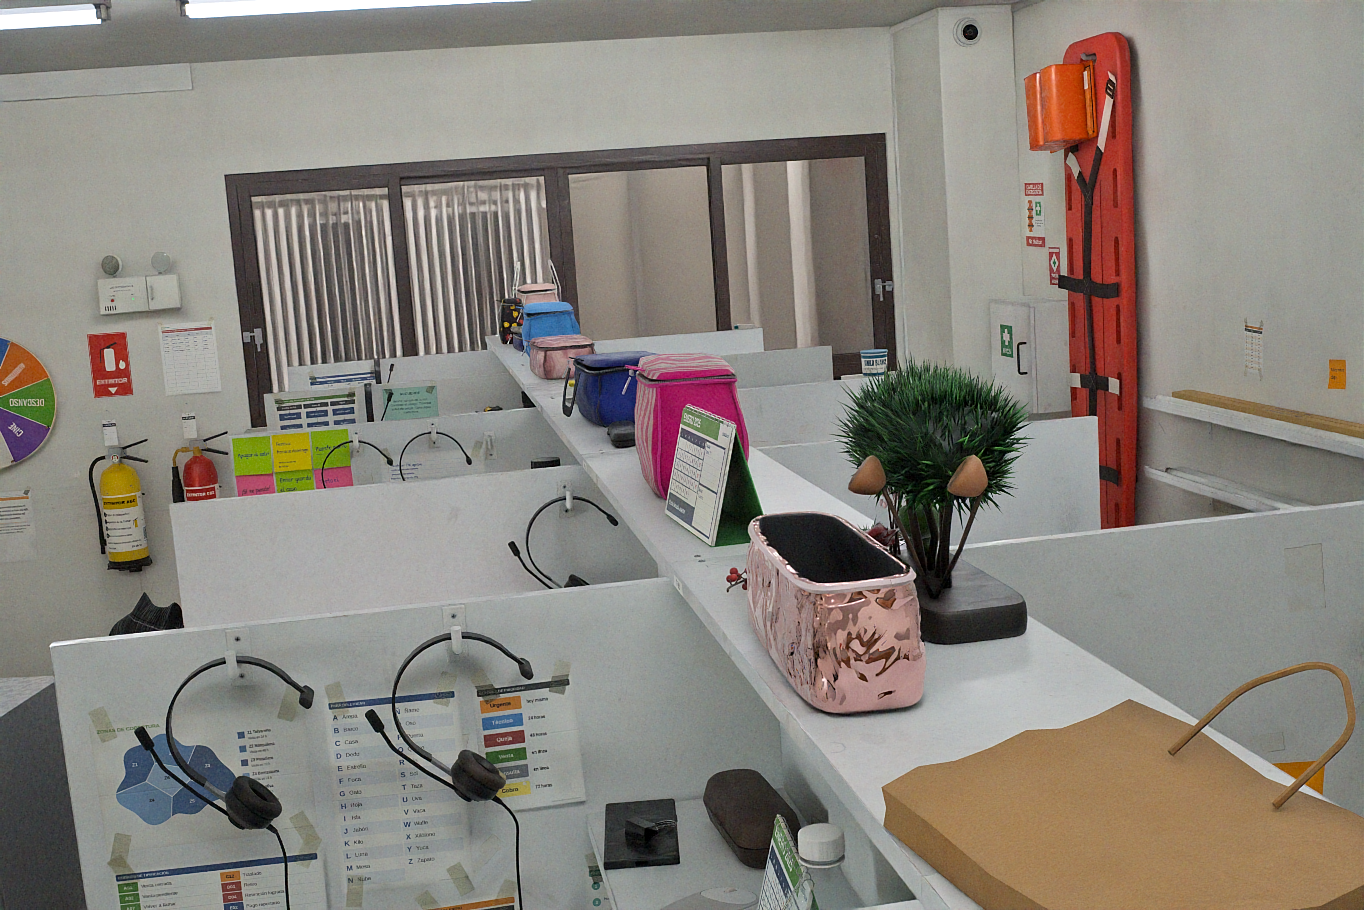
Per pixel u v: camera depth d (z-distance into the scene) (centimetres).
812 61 640.0
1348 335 398.4
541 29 575.0
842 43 641.2
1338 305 401.5
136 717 158.9
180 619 337.3
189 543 239.5
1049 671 120.2
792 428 340.9
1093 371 529.5
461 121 618.8
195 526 239.3
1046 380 568.1
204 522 239.5
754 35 634.4
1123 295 503.9
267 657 160.4
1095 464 264.0
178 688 155.3
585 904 170.2
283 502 241.2
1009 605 129.6
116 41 519.3
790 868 122.1
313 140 609.9
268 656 160.4
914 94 622.8
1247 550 178.3
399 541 245.2
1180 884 73.1
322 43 568.3
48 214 596.3
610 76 626.6
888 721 111.3
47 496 611.0
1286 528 178.8
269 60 602.8
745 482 176.2
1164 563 176.7
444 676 163.9
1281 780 95.0
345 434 324.1
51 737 358.2
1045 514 263.7
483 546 247.6
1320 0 395.5
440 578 247.1
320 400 404.5
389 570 245.5
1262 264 435.9
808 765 159.5
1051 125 515.9
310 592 243.8
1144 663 178.0
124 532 600.5
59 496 611.8
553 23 560.1
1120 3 504.8
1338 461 408.2
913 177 634.0
